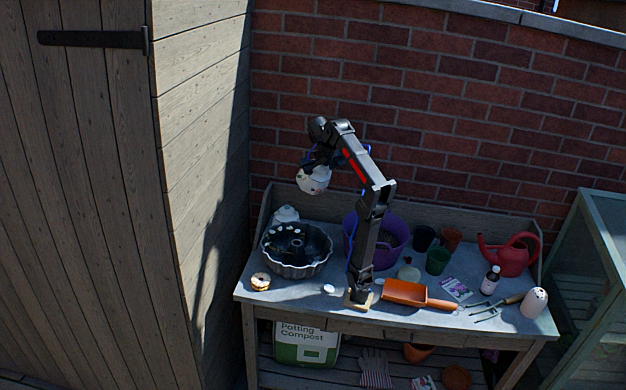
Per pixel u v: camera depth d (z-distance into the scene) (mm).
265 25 1298
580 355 1188
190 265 1074
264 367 1628
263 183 1620
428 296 1301
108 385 1478
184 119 910
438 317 1216
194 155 1006
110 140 830
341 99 1399
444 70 1295
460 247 1563
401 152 1470
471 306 1262
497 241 1575
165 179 861
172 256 985
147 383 1392
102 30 705
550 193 1466
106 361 1361
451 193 1528
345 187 1578
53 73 762
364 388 1578
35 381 1597
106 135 824
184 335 1161
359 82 1359
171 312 1109
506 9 1144
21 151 887
